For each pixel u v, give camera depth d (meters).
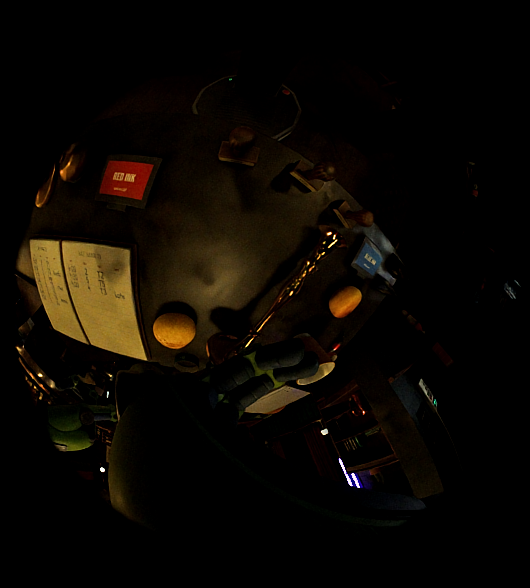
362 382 0.473
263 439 2.944
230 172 0.144
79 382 0.059
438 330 0.825
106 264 0.138
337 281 0.307
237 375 0.068
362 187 0.942
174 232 0.171
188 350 0.314
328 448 1.461
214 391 0.060
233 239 0.204
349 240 0.252
